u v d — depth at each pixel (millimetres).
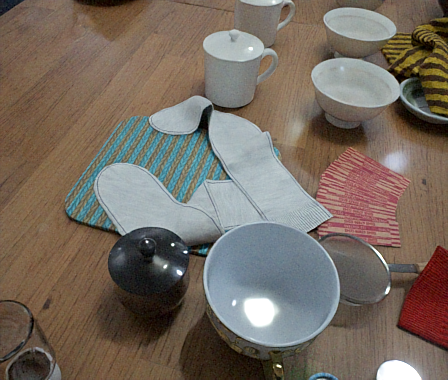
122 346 303
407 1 775
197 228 352
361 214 397
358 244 356
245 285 318
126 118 489
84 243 364
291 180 423
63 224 377
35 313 318
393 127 503
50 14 665
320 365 301
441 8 706
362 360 305
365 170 447
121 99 515
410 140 487
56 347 301
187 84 545
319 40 650
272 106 521
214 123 485
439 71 498
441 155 471
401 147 478
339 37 559
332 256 360
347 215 394
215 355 302
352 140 482
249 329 298
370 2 662
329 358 305
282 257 312
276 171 428
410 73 543
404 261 368
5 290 330
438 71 498
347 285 348
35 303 323
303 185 427
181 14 689
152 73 560
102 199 392
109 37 622
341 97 511
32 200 395
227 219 382
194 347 306
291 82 561
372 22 610
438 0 704
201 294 336
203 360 299
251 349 247
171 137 463
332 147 471
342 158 458
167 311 306
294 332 293
